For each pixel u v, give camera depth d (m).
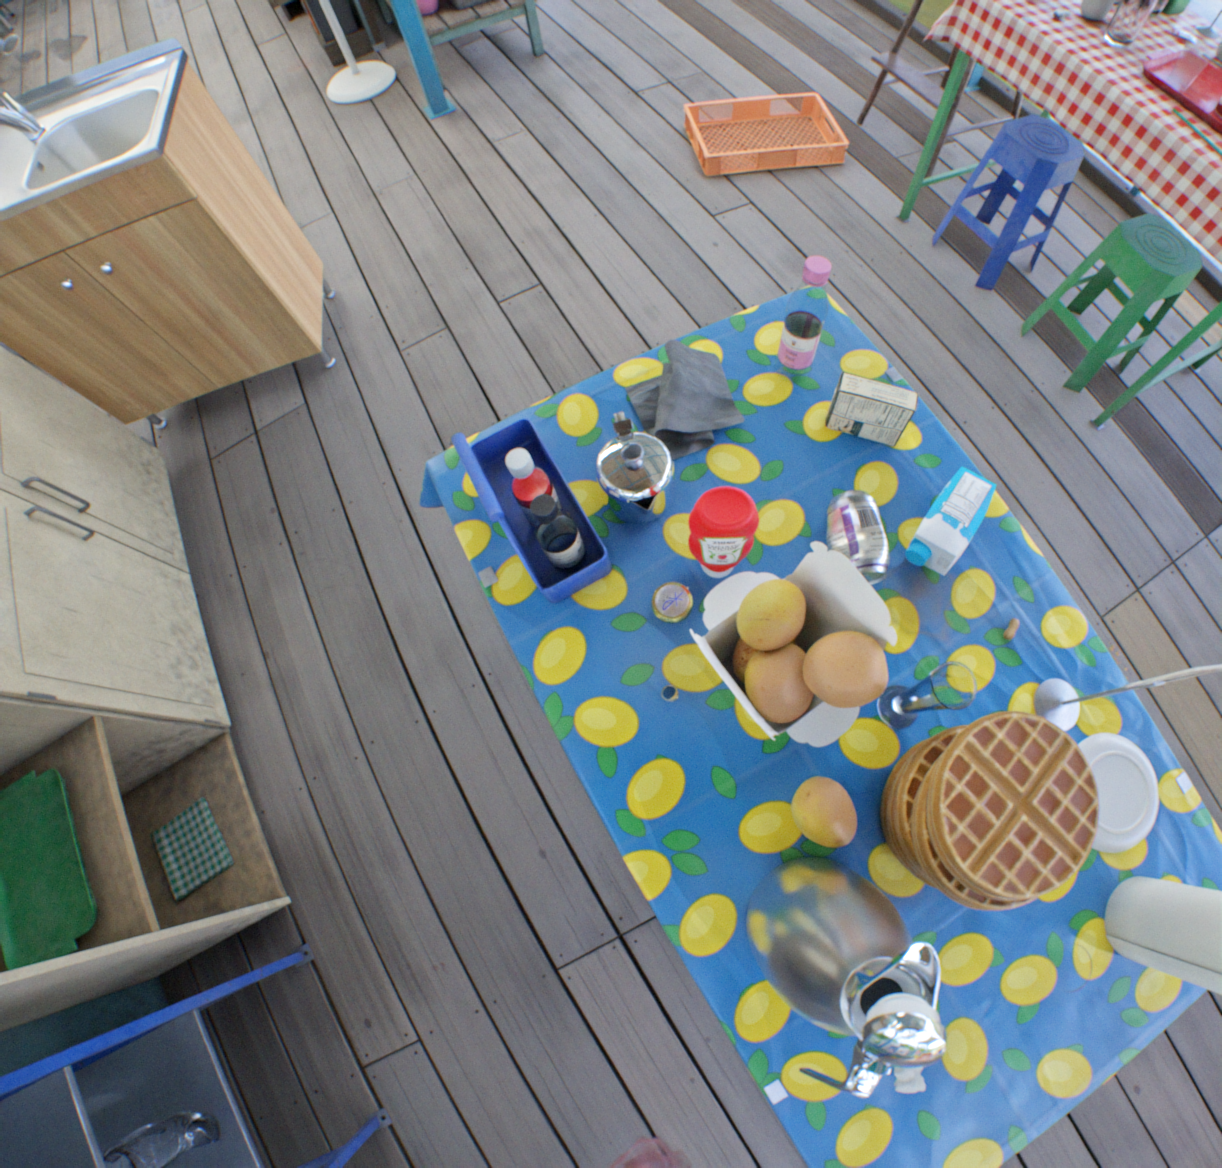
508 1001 1.235
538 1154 1.142
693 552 0.646
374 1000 1.231
